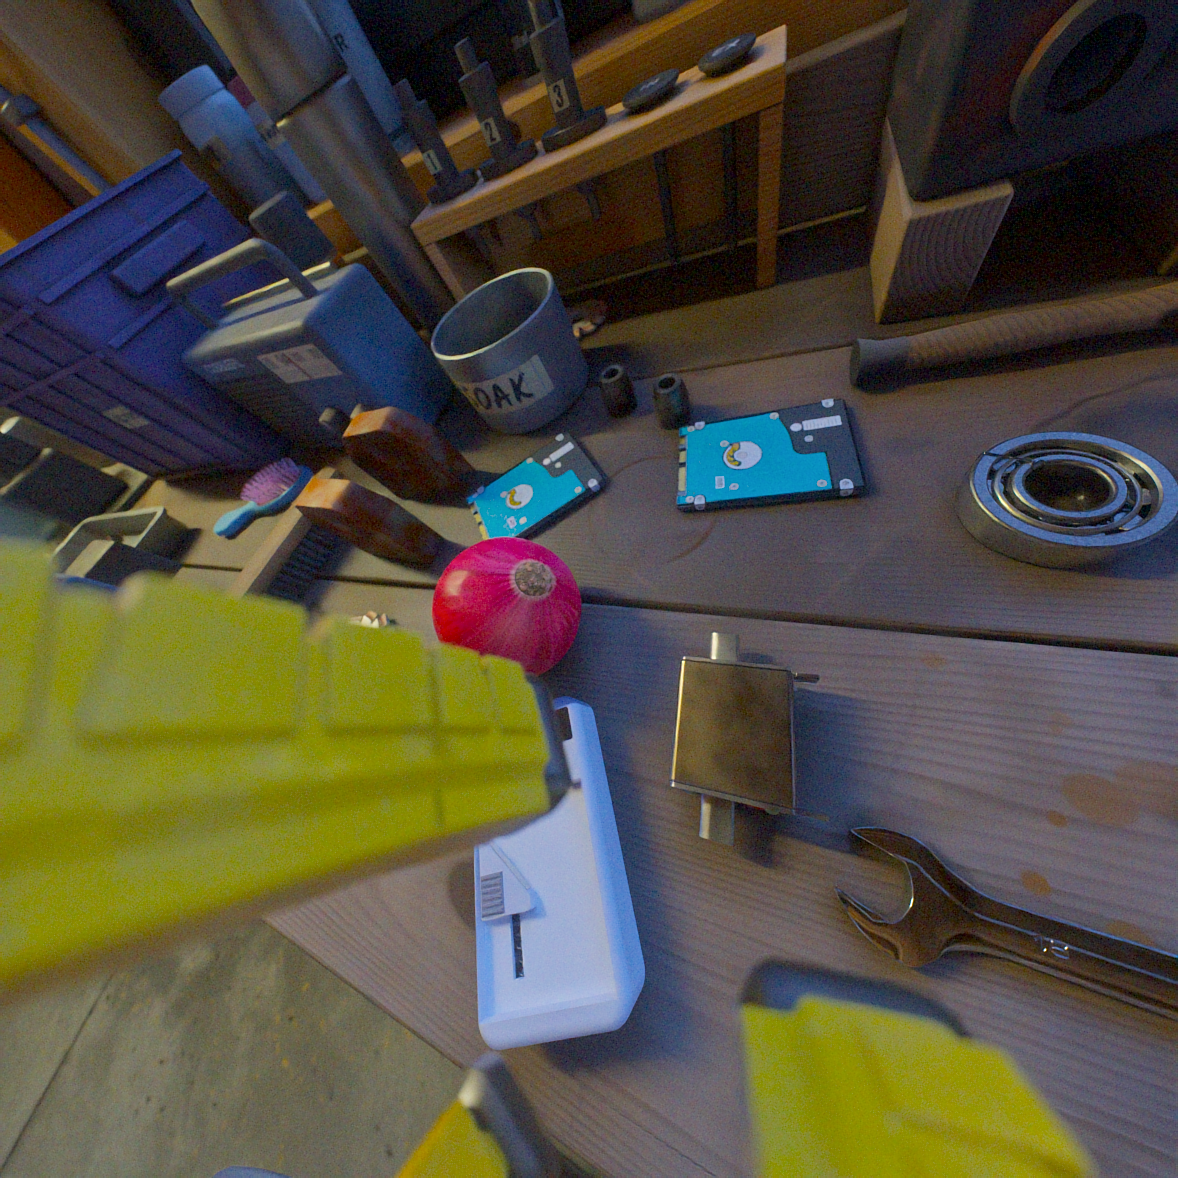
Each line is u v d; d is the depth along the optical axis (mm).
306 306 281
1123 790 122
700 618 196
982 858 125
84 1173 932
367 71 353
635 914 148
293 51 255
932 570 170
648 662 194
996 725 139
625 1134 123
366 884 189
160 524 428
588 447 288
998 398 198
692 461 238
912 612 165
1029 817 126
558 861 151
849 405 227
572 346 298
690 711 149
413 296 381
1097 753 128
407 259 354
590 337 362
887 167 245
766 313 292
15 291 294
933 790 137
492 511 280
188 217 382
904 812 136
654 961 140
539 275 295
